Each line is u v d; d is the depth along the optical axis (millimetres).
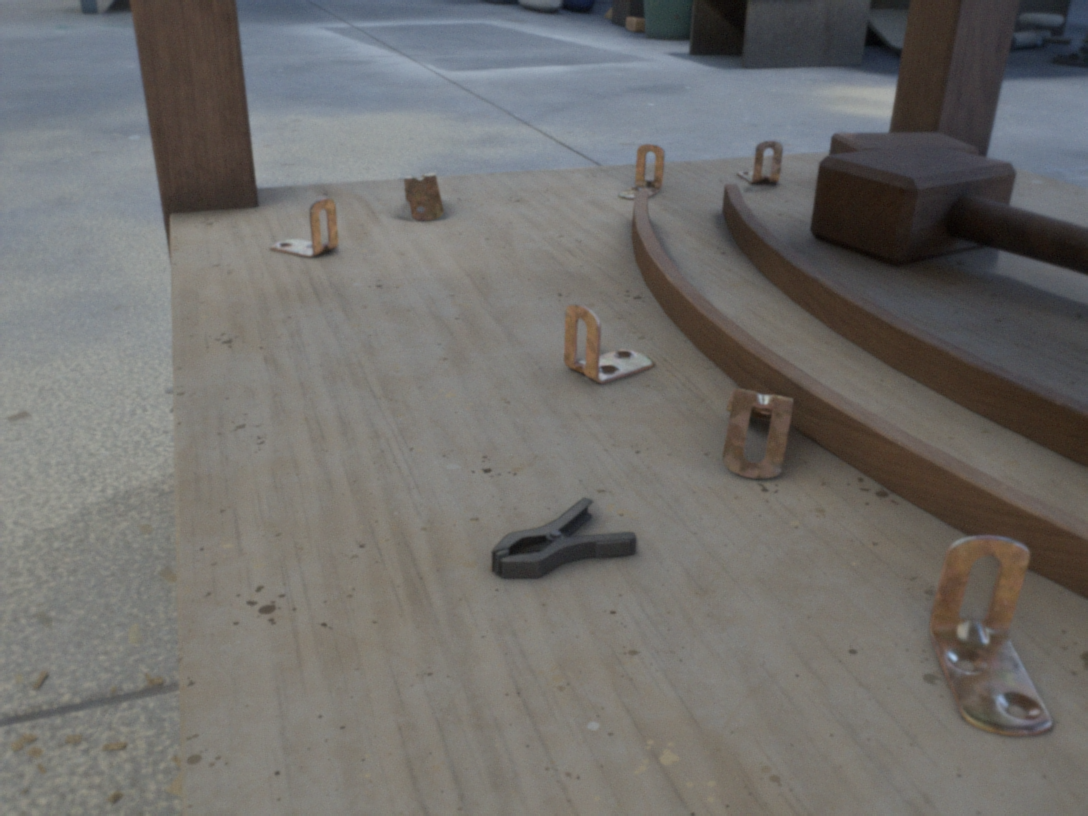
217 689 279
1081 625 310
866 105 2716
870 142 804
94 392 1005
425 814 241
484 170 1930
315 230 629
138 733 585
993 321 552
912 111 946
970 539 289
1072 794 249
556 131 2304
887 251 635
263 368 480
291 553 340
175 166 717
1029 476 395
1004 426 433
